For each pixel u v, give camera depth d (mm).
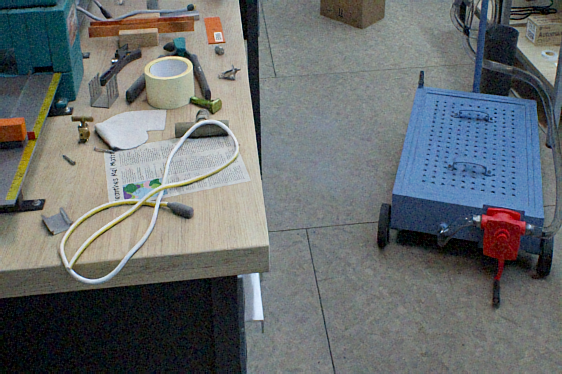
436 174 2573
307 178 2933
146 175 1174
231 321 1107
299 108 3432
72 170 1190
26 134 1174
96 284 983
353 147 3130
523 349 2156
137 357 1170
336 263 2492
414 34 4162
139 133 1280
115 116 1335
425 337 2201
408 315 2280
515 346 2166
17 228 1061
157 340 1162
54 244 1029
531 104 2989
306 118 3350
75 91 1391
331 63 3847
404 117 3347
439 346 2170
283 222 2690
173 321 1151
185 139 1268
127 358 1169
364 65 3821
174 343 1168
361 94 3544
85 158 1220
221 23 1718
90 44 1623
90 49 1599
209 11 1784
